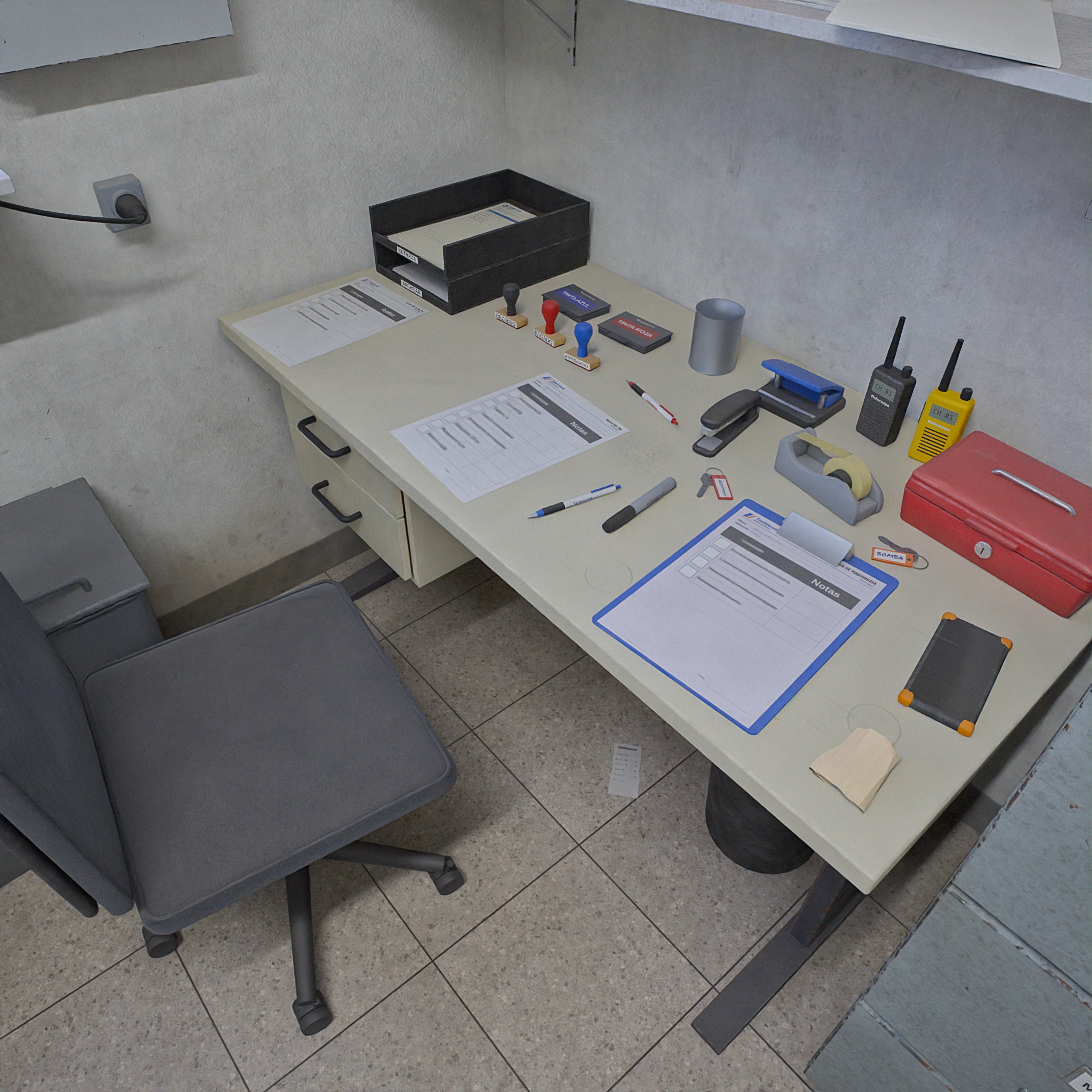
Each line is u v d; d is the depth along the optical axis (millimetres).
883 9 793
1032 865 695
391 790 1127
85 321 1405
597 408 1307
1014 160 1027
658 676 915
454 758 1693
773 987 1333
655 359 1422
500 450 1224
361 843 1443
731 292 1477
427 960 1396
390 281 1644
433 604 2012
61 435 1481
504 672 1859
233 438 1720
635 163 1517
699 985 1366
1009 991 782
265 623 1335
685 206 1472
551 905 1468
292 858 1059
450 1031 1313
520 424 1274
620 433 1256
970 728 848
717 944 1417
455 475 1179
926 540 1082
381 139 1582
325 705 1228
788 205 1310
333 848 1087
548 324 1442
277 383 1719
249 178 1459
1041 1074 795
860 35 812
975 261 1122
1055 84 701
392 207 1618
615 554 1060
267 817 1089
